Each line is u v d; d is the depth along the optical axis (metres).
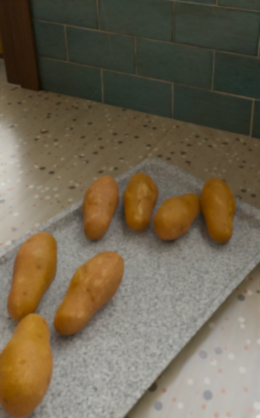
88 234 0.816
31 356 0.590
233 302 0.731
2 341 0.674
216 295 0.738
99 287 0.687
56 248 0.758
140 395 0.593
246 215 0.878
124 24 1.163
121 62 1.211
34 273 0.708
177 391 0.619
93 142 1.117
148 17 1.129
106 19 1.178
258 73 1.071
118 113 1.244
